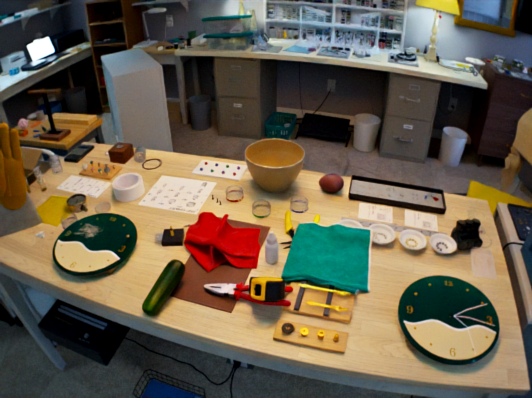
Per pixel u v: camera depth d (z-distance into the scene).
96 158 1.380
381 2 2.665
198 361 1.502
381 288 0.850
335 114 3.364
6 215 0.976
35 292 1.646
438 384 0.638
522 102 2.317
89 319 1.225
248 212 1.095
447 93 2.930
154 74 2.411
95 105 3.971
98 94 3.997
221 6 3.074
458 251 0.938
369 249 0.950
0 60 2.837
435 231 1.008
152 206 1.123
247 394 1.377
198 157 1.361
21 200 0.980
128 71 2.348
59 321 1.207
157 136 2.664
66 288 0.848
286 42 2.978
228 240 0.985
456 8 2.287
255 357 0.811
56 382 1.358
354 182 1.202
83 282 0.867
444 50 2.733
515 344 0.680
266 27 2.982
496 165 2.805
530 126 1.449
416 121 2.630
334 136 3.000
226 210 1.104
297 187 1.196
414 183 2.583
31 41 2.943
